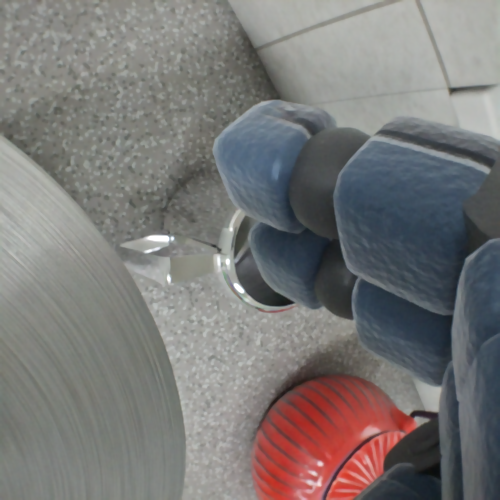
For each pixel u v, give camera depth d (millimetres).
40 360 50
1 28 216
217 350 335
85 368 54
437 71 200
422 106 223
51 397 52
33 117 238
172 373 61
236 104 306
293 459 304
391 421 328
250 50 303
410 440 69
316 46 254
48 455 53
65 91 245
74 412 54
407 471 58
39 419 51
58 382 52
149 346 58
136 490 61
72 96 247
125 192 277
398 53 211
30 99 235
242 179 58
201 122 295
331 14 226
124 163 273
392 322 55
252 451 349
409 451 64
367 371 434
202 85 290
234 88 303
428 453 60
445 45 186
